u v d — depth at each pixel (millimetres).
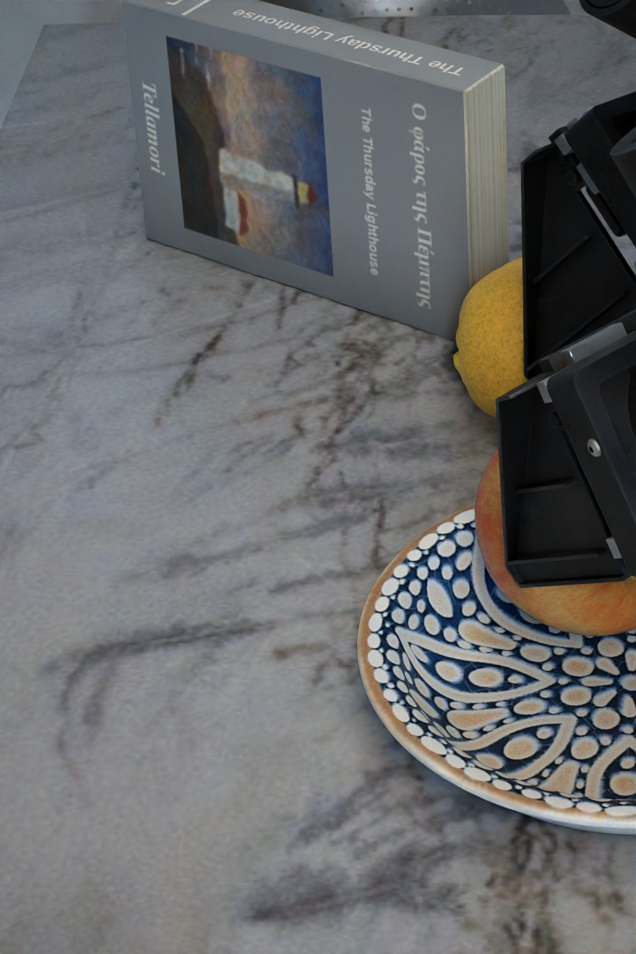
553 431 816
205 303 1151
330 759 887
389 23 1390
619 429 798
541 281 980
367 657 885
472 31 1375
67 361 1117
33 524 1016
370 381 1088
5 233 1218
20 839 862
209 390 1090
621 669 909
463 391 1077
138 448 1056
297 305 1144
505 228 1094
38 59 1380
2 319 1150
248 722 906
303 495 1021
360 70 1061
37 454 1057
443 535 943
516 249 1174
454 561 940
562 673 910
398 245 1100
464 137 1044
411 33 1378
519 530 868
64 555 997
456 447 1043
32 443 1064
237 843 854
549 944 805
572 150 941
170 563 988
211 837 857
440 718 885
